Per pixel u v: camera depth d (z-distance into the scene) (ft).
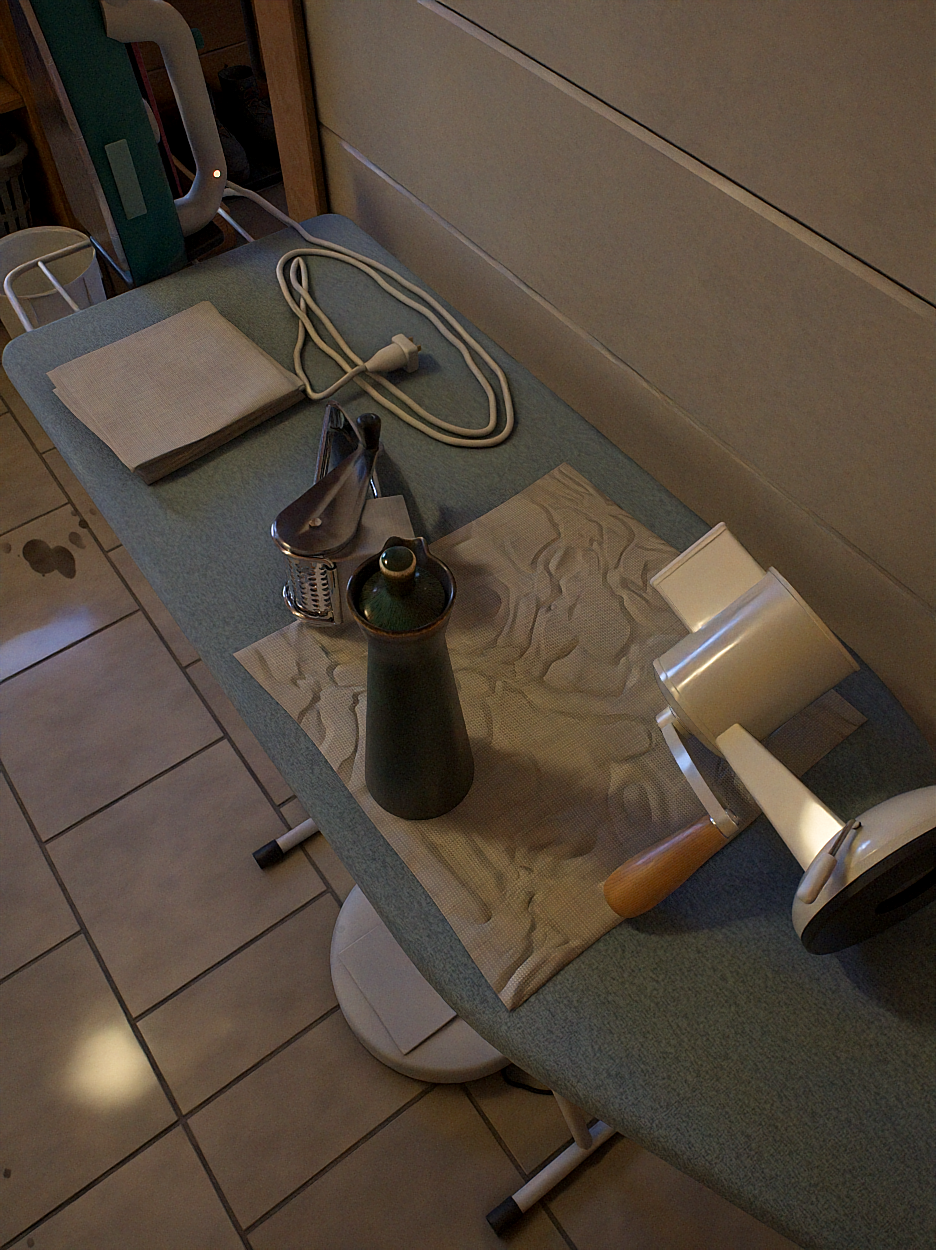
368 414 2.262
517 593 2.313
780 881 1.900
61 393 2.658
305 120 3.294
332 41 2.989
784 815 1.731
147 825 5.099
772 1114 1.659
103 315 2.940
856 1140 1.635
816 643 1.809
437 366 2.793
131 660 5.696
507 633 2.246
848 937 1.734
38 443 6.738
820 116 1.753
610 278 2.462
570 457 2.577
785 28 1.722
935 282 1.729
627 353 2.557
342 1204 4.101
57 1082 4.377
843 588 2.326
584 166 2.333
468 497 2.496
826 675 1.840
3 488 6.494
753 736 1.849
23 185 7.034
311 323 2.910
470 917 1.859
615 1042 1.729
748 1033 1.736
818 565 2.359
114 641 5.774
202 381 2.681
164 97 8.813
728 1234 4.033
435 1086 4.376
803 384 2.104
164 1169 4.176
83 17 2.588
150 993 4.605
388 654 1.565
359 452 2.292
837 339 1.968
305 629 2.254
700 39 1.883
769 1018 1.751
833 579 2.339
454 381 2.755
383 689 1.670
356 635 2.244
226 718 5.470
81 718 5.471
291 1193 4.128
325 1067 4.415
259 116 8.655
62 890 4.900
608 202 2.327
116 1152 4.214
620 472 2.544
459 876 1.907
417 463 2.568
